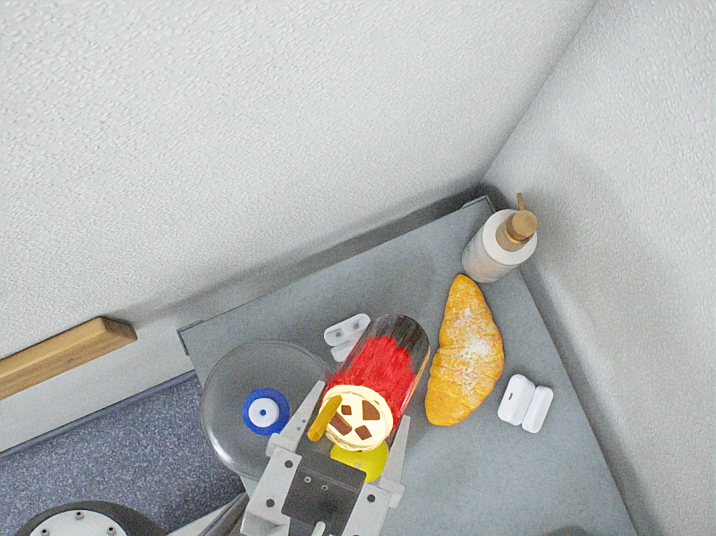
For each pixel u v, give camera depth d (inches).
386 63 18.88
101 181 18.18
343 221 34.74
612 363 31.65
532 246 30.39
